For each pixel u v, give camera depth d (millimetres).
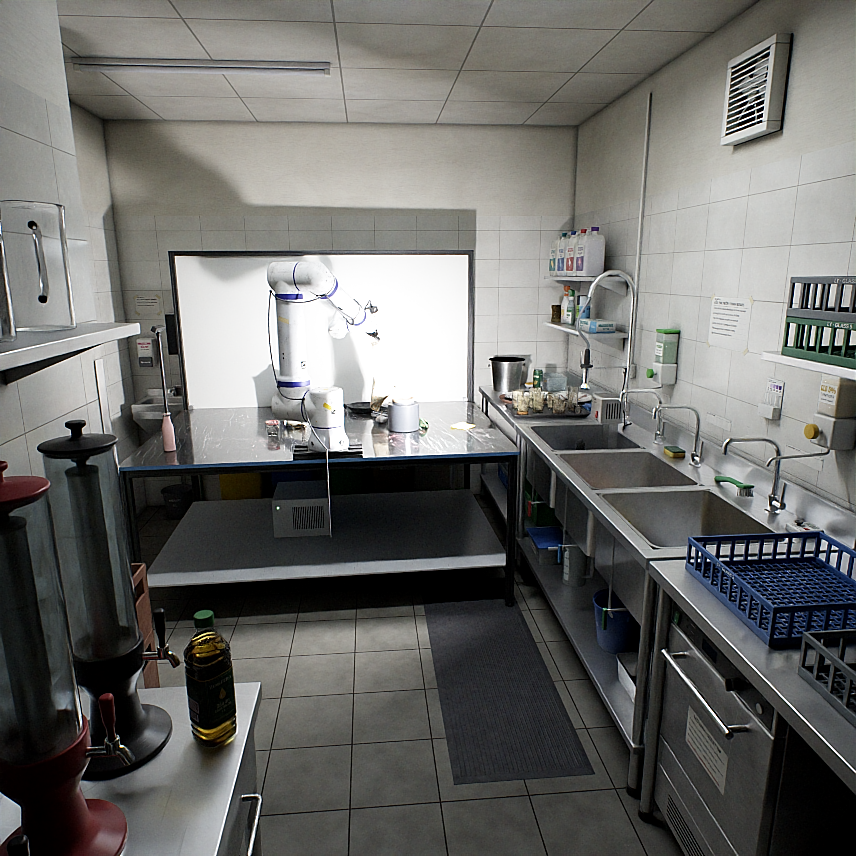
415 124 4416
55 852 998
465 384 4390
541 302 4784
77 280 1581
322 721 2534
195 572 3289
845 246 2023
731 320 2668
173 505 4589
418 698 2667
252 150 4364
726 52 2653
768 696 1343
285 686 2749
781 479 2329
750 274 2529
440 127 4435
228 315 4098
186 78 3346
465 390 4400
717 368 2788
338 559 3427
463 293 4243
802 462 2252
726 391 2722
